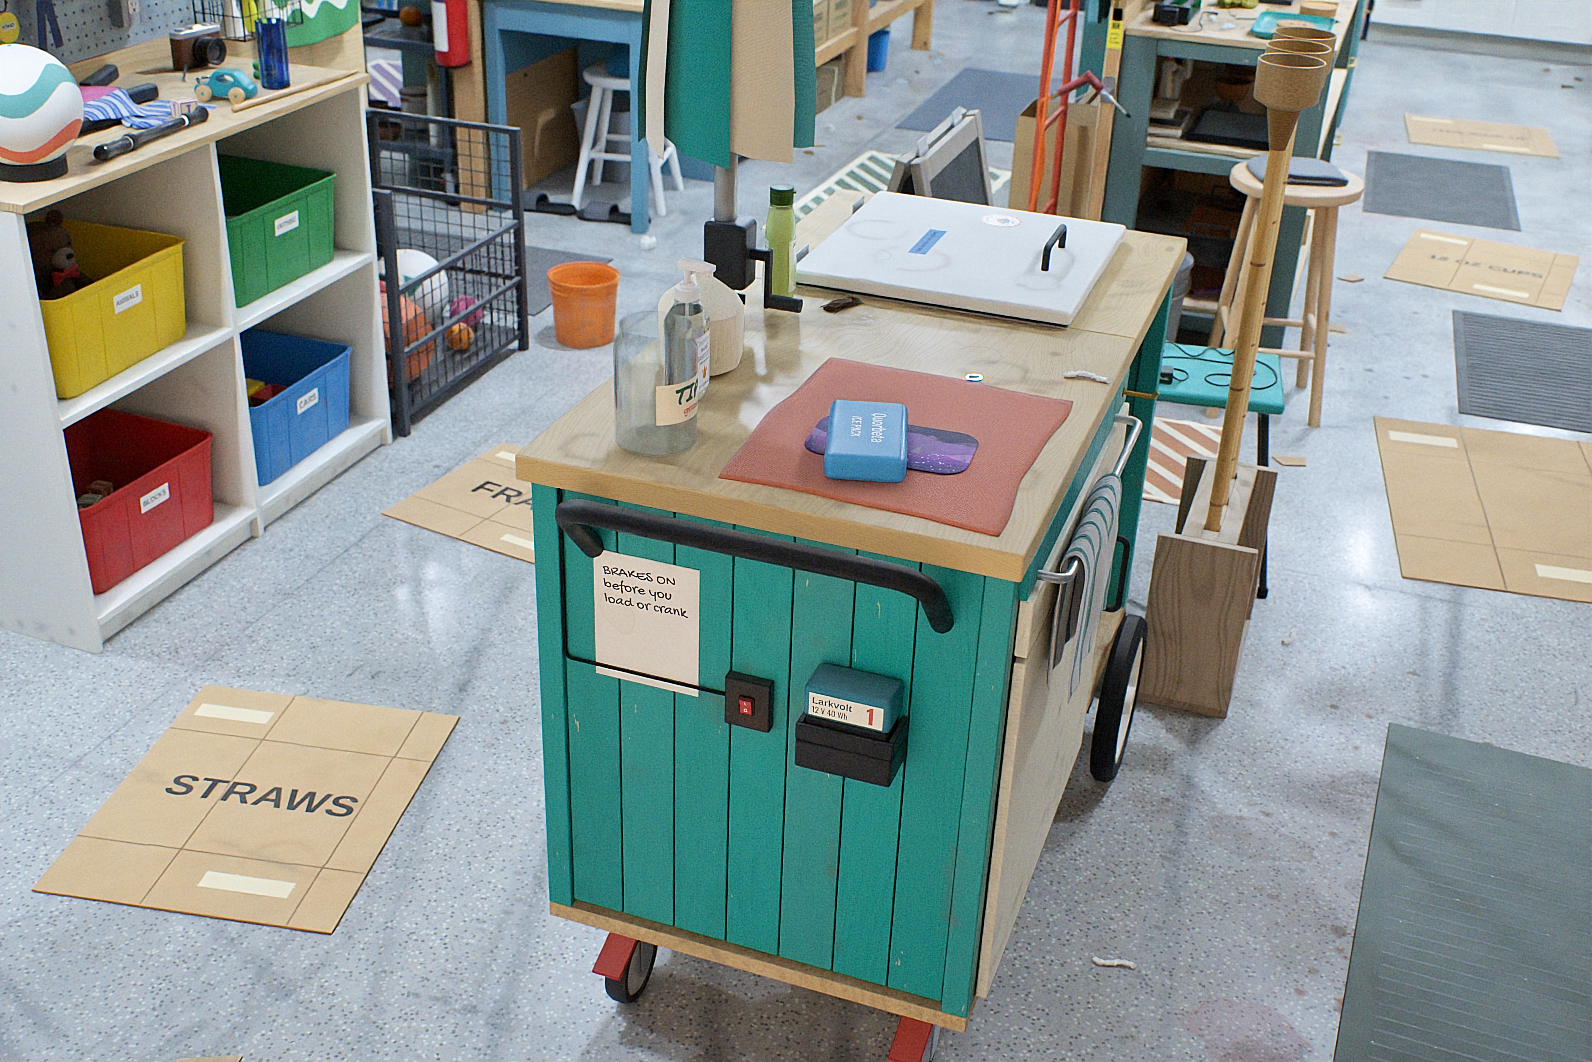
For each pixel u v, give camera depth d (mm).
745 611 2018
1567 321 5201
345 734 3046
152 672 3209
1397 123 7324
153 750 2982
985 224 2758
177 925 2596
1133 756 3083
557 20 5383
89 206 3451
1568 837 2906
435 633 3369
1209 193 5399
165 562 3440
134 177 3378
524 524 3776
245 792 2885
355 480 3950
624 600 2072
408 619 3412
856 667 1998
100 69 3431
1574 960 2630
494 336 4515
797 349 2324
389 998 2476
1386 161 6751
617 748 2184
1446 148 6982
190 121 3263
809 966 2247
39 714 3074
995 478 1987
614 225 5686
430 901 2667
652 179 6173
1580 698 3308
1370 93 7806
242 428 3569
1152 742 3125
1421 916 2711
